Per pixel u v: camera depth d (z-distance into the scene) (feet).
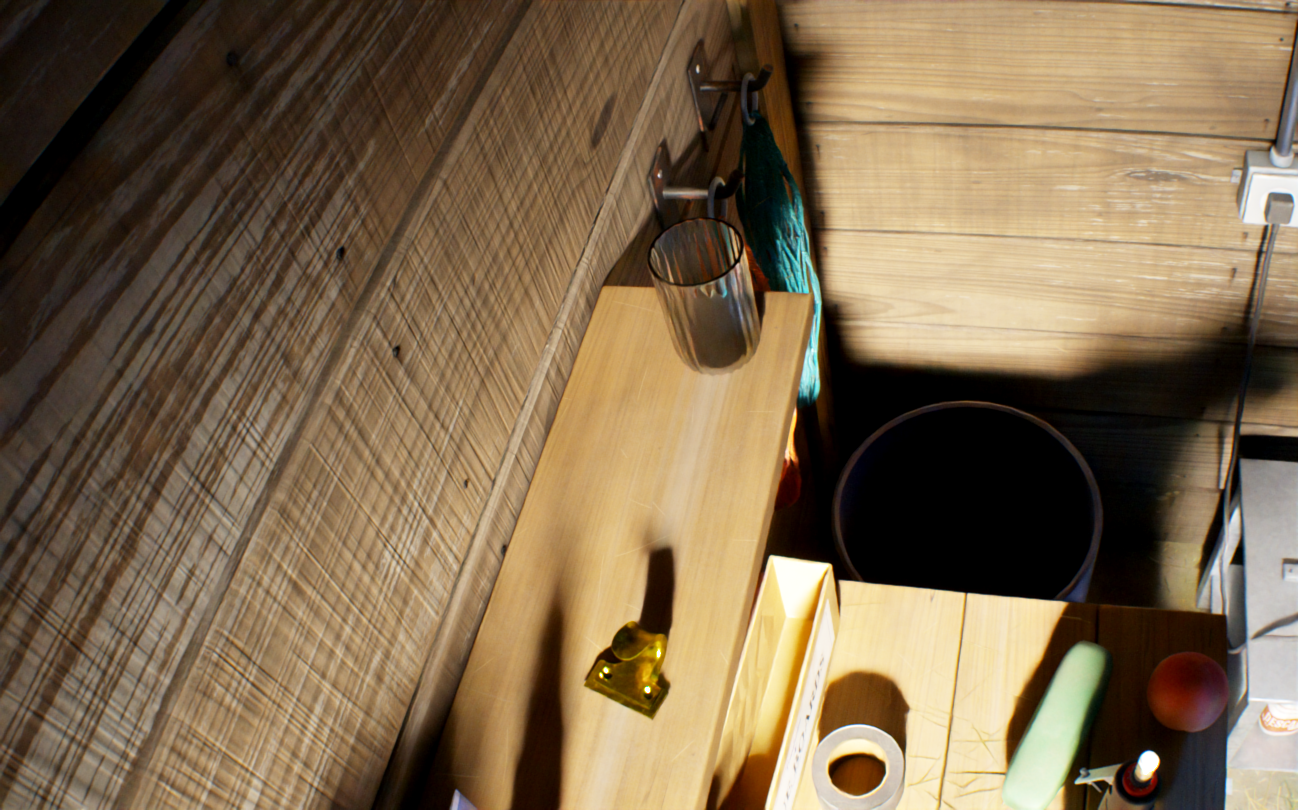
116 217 1.303
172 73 1.368
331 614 1.823
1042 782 3.193
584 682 2.205
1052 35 4.107
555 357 2.649
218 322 1.511
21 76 1.123
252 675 1.623
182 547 1.467
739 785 3.569
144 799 1.399
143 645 1.397
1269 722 5.304
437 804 2.107
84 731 1.292
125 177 1.310
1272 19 3.720
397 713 2.047
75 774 1.275
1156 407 5.691
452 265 2.143
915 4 4.178
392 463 1.984
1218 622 3.517
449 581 2.219
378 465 1.940
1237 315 4.996
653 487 2.461
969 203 4.936
